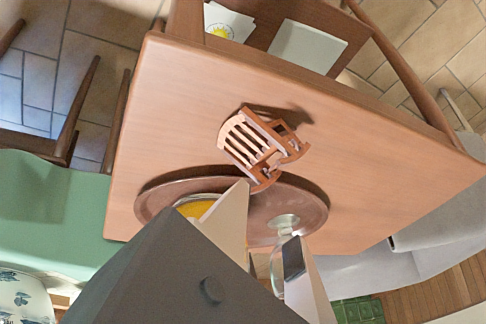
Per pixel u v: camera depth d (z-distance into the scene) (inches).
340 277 47.56
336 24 27.25
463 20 36.15
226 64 9.09
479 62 43.03
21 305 16.72
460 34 38.33
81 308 1.98
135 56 38.32
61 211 19.92
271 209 17.17
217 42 11.71
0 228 16.67
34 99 41.11
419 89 22.34
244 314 2.37
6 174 18.30
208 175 13.70
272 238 20.78
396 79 45.97
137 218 15.57
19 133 26.15
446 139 18.74
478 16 35.29
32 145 26.26
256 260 115.81
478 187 33.01
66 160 43.65
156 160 12.64
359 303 113.97
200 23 11.31
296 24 26.82
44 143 27.08
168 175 13.64
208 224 3.87
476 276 87.33
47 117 44.62
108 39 35.49
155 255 2.08
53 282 21.48
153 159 12.57
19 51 33.85
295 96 10.48
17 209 17.92
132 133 11.13
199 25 11.17
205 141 11.98
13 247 16.72
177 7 11.51
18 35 31.89
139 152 12.09
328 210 18.60
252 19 25.70
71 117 29.99
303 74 13.36
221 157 12.95
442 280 99.31
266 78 9.70
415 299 107.11
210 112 10.71
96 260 19.67
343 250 26.39
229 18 25.40
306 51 29.57
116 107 35.15
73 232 19.75
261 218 18.02
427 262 46.84
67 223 19.80
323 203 16.28
